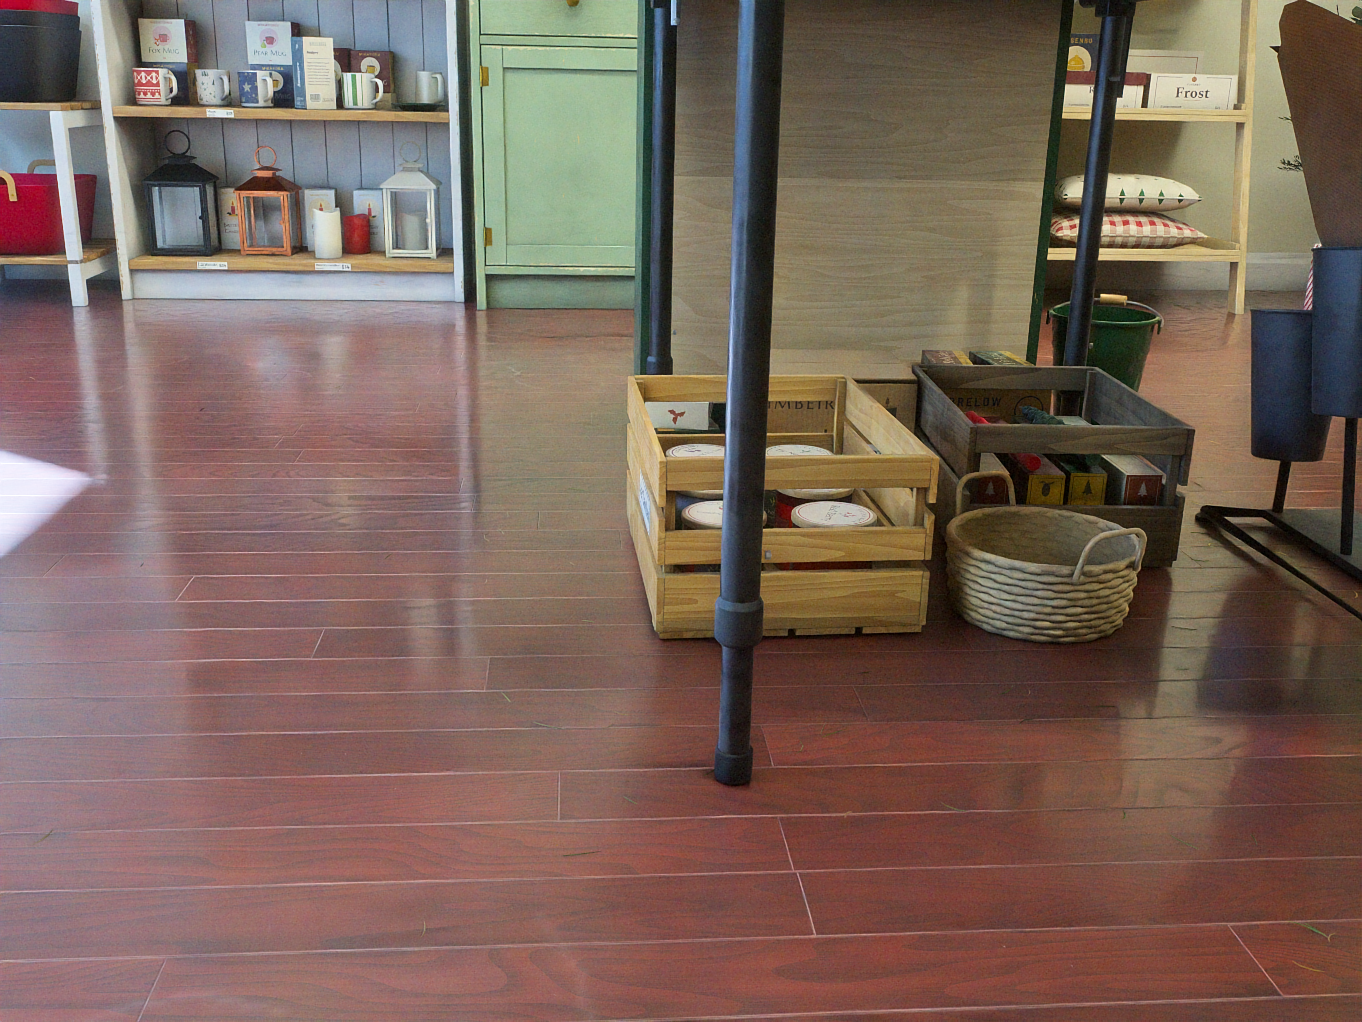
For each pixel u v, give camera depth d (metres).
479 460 2.053
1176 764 1.175
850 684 1.317
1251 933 0.942
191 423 2.231
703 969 0.891
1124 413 1.805
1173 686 1.328
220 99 3.424
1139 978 0.891
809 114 2.014
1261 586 1.601
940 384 1.926
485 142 3.234
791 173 2.039
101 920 0.929
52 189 3.236
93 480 1.913
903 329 2.128
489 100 3.205
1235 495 1.959
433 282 3.465
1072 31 3.720
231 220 3.593
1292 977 0.896
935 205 2.071
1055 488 1.642
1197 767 1.171
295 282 3.438
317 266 3.412
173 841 1.025
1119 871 1.013
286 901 0.954
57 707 1.235
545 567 1.613
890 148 2.039
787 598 1.405
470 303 3.455
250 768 1.135
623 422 2.298
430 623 1.441
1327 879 1.008
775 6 0.935
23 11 3.097
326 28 3.543
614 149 3.269
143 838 1.028
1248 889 0.993
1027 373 1.925
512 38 3.166
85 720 1.212
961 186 2.065
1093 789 1.130
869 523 1.431
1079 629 1.417
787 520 1.557
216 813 1.065
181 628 1.415
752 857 1.021
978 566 1.430
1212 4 3.727
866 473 1.372
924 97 2.019
